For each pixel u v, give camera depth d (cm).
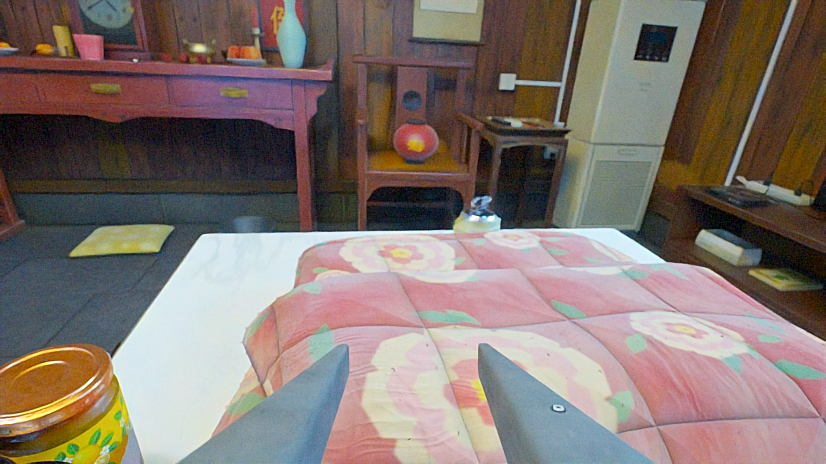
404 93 234.2
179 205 254.5
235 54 191.3
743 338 29.4
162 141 237.9
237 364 42.0
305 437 10.1
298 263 51.9
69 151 232.0
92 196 244.0
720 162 219.5
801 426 23.7
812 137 175.7
